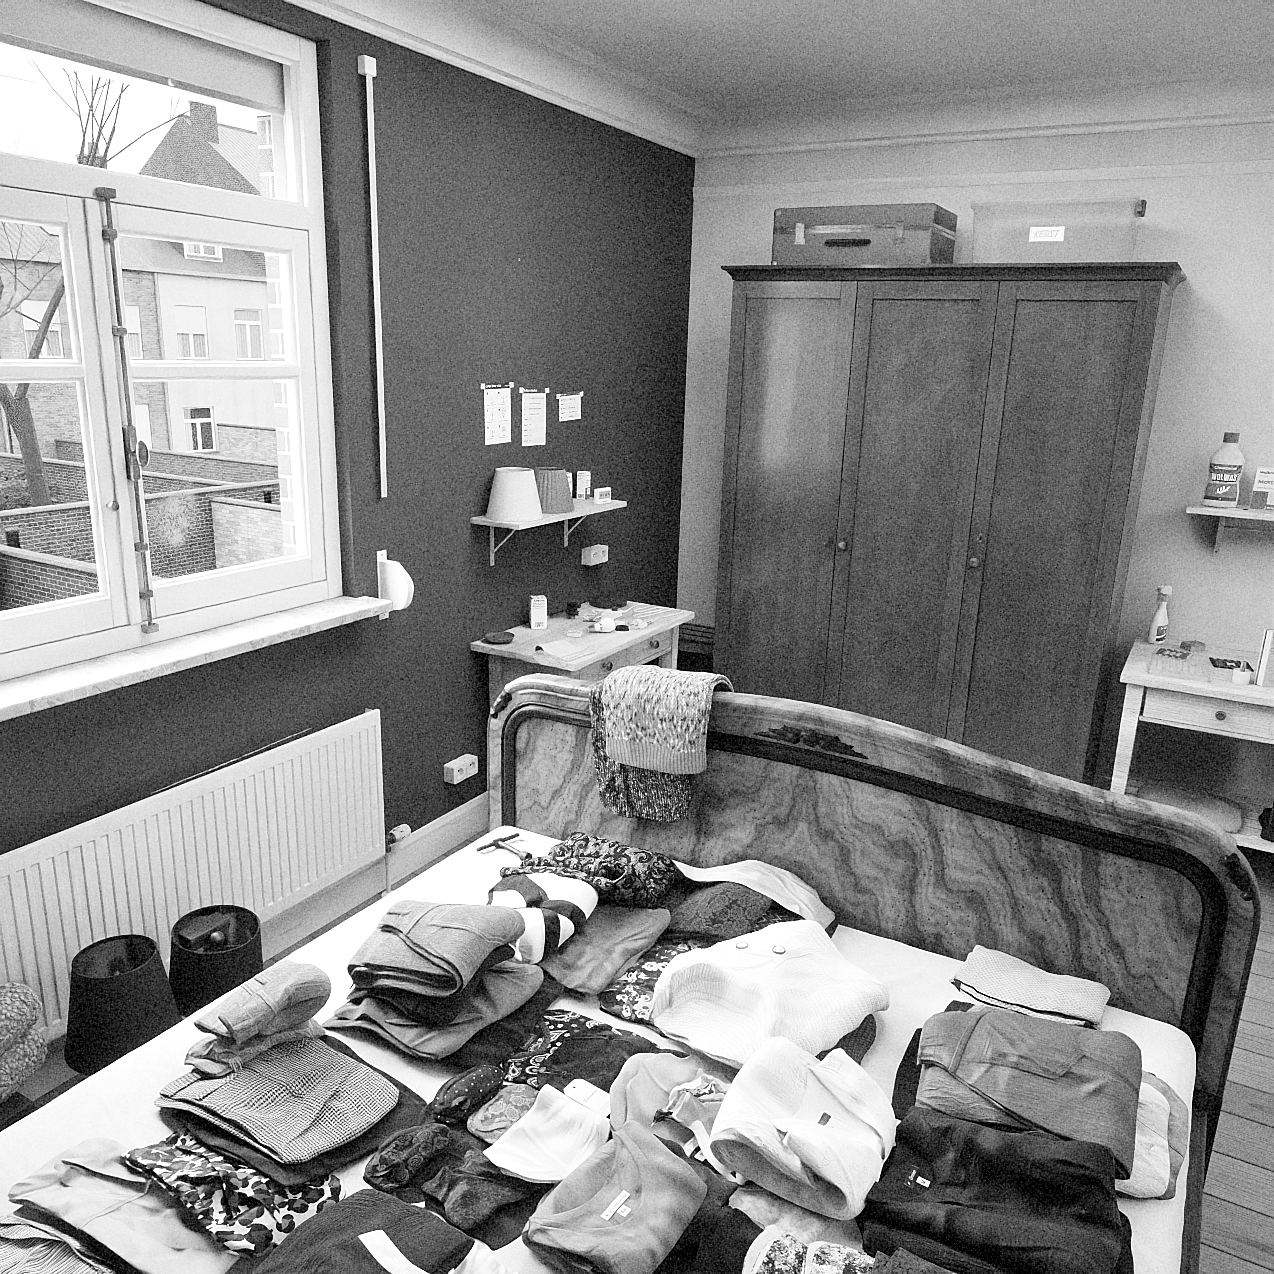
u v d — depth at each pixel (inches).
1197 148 144.04
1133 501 146.82
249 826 111.99
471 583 144.23
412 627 134.90
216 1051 64.46
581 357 158.97
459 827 150.08
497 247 137.49
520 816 103.92
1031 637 147.09
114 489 97.79
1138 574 159.80
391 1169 57.78
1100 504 138.82
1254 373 146.62
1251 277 144.29
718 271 182.20
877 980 74.34
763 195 175.31
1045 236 139.18
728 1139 58.00
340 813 124.03
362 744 125.41
